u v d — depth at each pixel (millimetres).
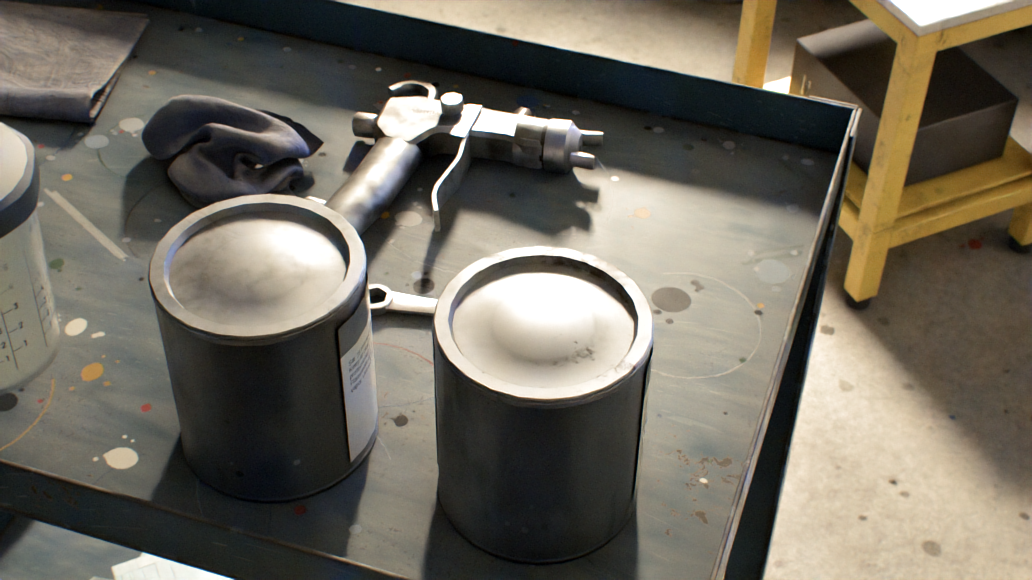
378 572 738
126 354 897
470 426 738
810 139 1050
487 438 735
